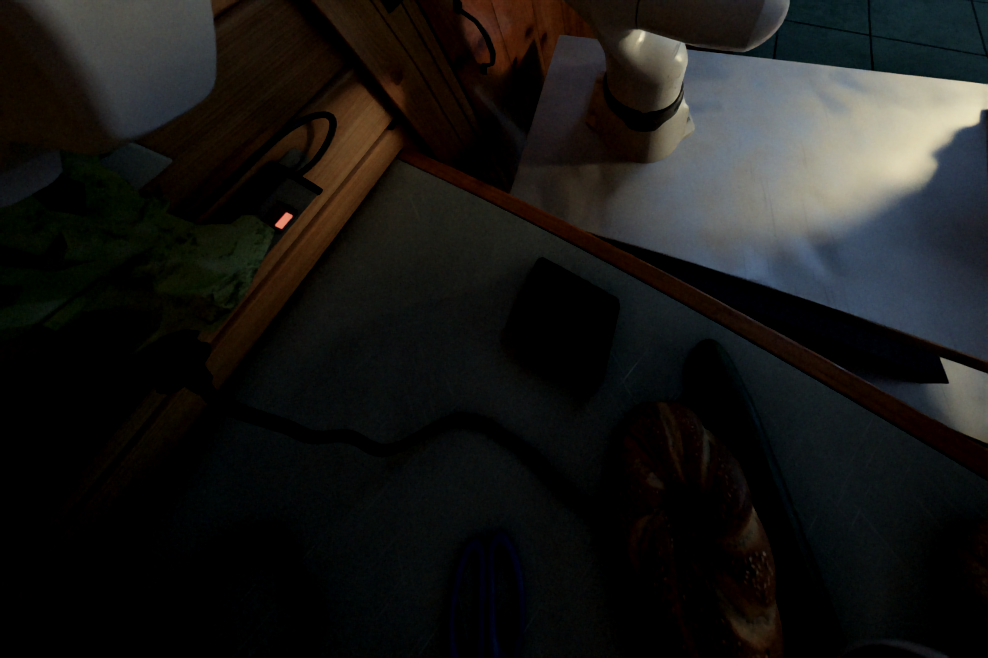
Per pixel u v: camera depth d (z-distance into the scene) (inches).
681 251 21.66
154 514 15.19
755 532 11.59
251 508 14.78
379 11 17.63
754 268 20.85
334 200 19.34
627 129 23.43
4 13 4.49
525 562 13.10
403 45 19.58
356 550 13.79
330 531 14.13
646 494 12.45
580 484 13.82
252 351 17.56
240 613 13.55
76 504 14.14
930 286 19.89
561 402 15.01
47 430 11.50
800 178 23.45
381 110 20.49
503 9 28.18
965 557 12.11
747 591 11.00
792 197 22.83
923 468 13.43
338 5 15.70
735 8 14.02
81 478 13.81
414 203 20.52
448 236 19.19
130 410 12.94
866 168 23.48
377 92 19.89
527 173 25.62
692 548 12.02
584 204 23.85
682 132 25.09
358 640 12.86
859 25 67.32
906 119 25.13
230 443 15.90
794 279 20.42
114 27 5.09
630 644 12.14
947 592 12.22
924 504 13.04
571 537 13.24
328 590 13.46
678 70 19.47
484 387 15.56
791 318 35.75
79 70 4.90
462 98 26.06
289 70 15.46
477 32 25.67
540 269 16.59
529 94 37.28
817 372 14.81
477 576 13.10
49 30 4.62
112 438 14.17
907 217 21.74
